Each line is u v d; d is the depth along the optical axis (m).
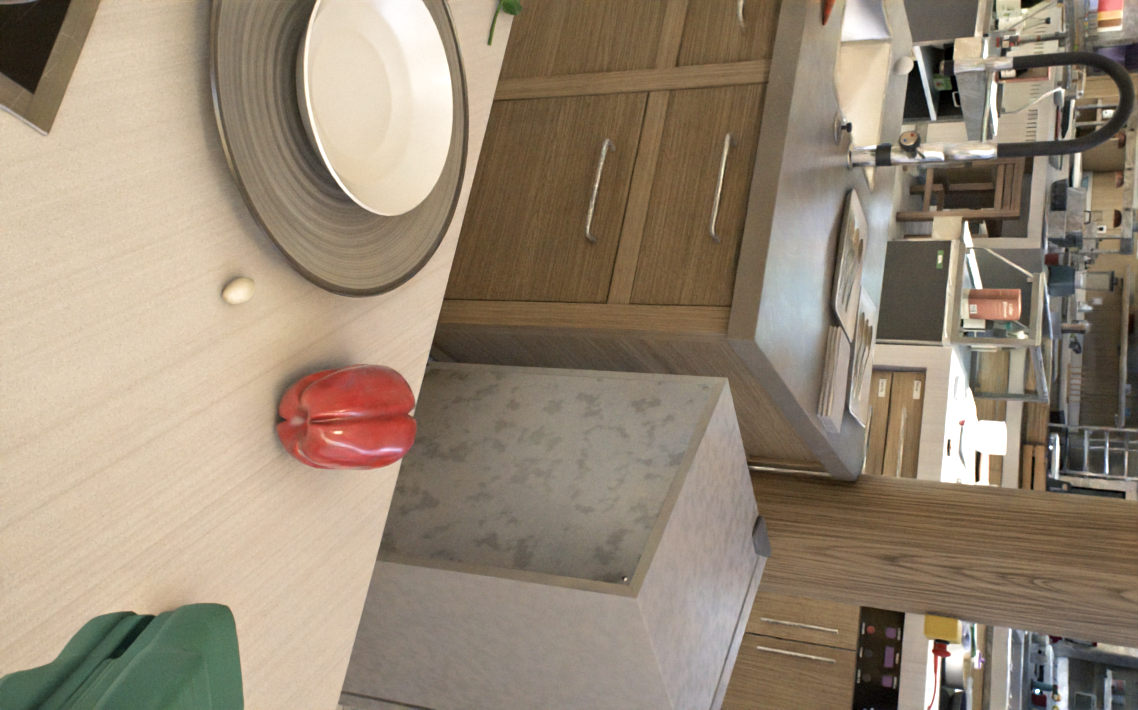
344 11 0.824
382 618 1.882
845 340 2.403
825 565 2.608
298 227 0.797
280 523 0.808
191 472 0.731
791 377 2.121
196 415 0.733
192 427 0.730
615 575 1.626
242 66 0.747
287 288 0.806
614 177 2.174
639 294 2.050
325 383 0.781
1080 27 10.868
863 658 3.680
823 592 2.657
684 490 1.743
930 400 3.882
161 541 0.711
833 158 2.358
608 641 1.677
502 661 1.828
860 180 2.600
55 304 0.637
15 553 0.622
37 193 0.626
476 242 2.246
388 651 1.946
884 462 3.892
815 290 2.263
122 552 0.685
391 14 0.862
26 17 0.615
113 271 0.671
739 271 1.962
